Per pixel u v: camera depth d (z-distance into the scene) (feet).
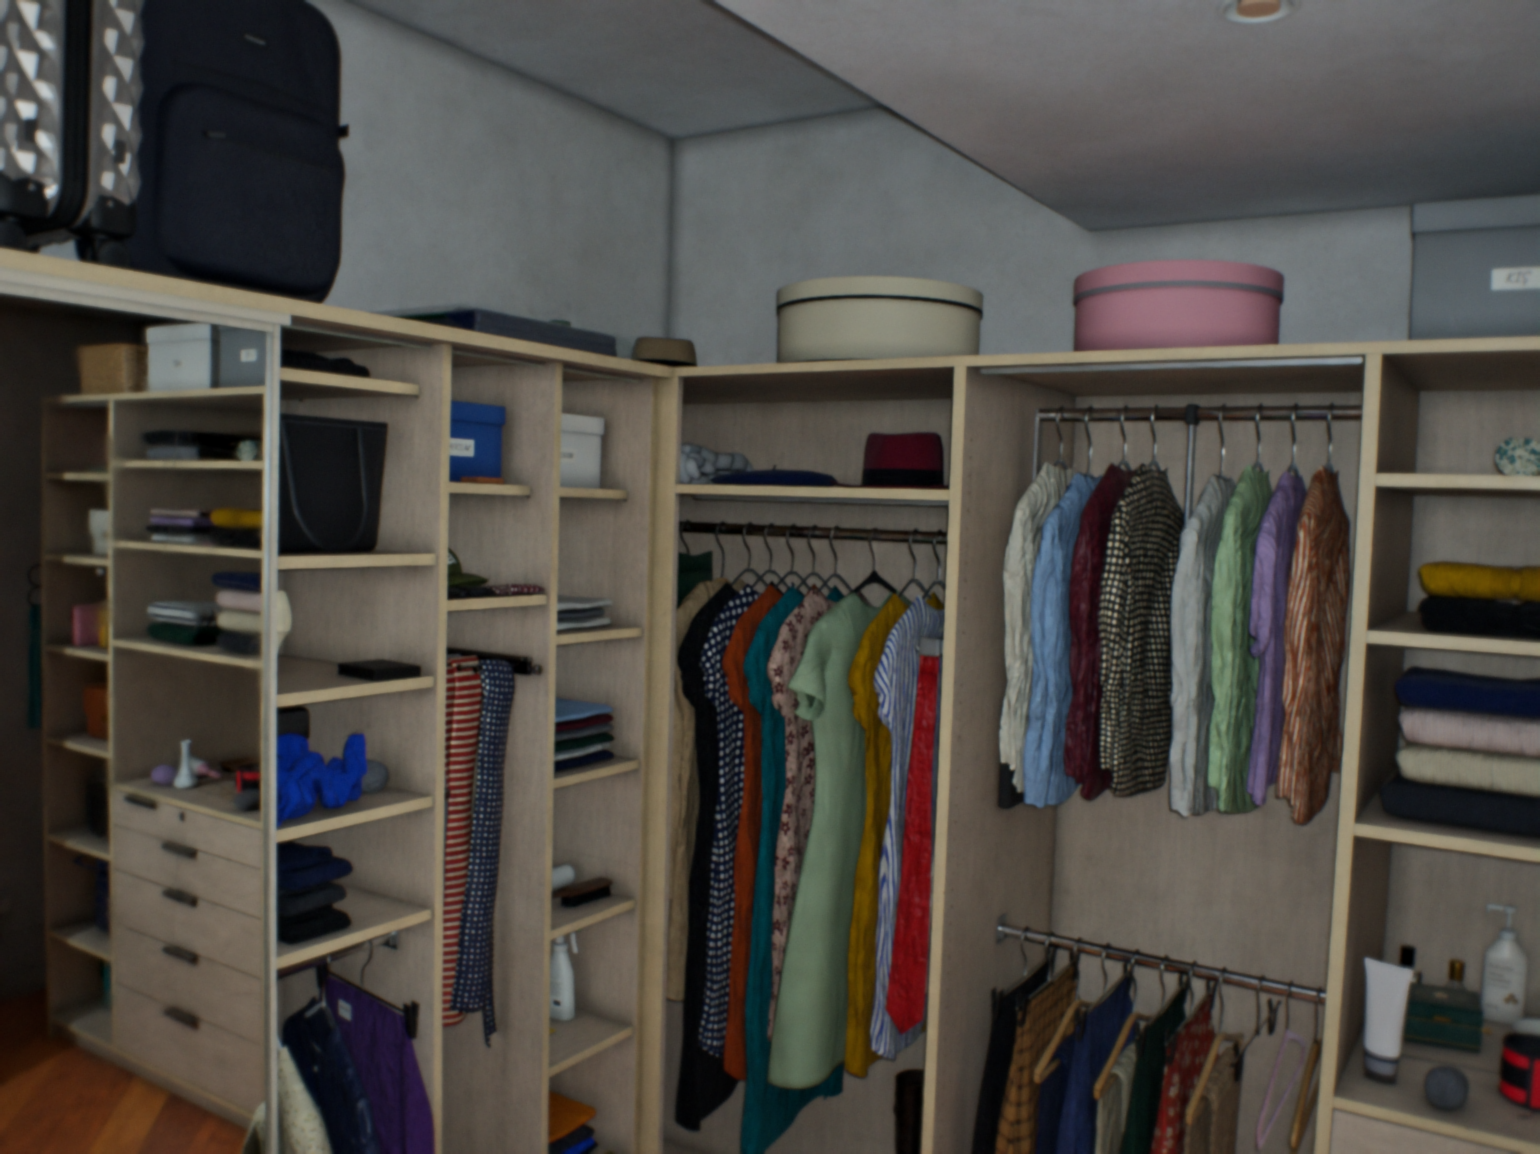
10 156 4.999
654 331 10.841
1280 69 5.582
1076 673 7.387
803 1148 10.494
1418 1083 6.598
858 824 8.623
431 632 7.119
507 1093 8.210
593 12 8.067
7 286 4.902
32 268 4.961
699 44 8.588
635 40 8.546
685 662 8.747
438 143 8.693
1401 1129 6.252
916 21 5.210
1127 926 8.954
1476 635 6.209
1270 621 6.720
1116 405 8.878
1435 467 7.798
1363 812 6.600
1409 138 6.484
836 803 8.398
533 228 9.530
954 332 8.176
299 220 6.342
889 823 8.165
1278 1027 8.411
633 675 8.746
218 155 5.930
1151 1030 7.627
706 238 10.759
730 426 10.650
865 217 9.934
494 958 8.228
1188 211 8.256
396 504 7.242
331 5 7.876
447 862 7.896
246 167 6.065
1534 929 7.574
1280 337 8.300
